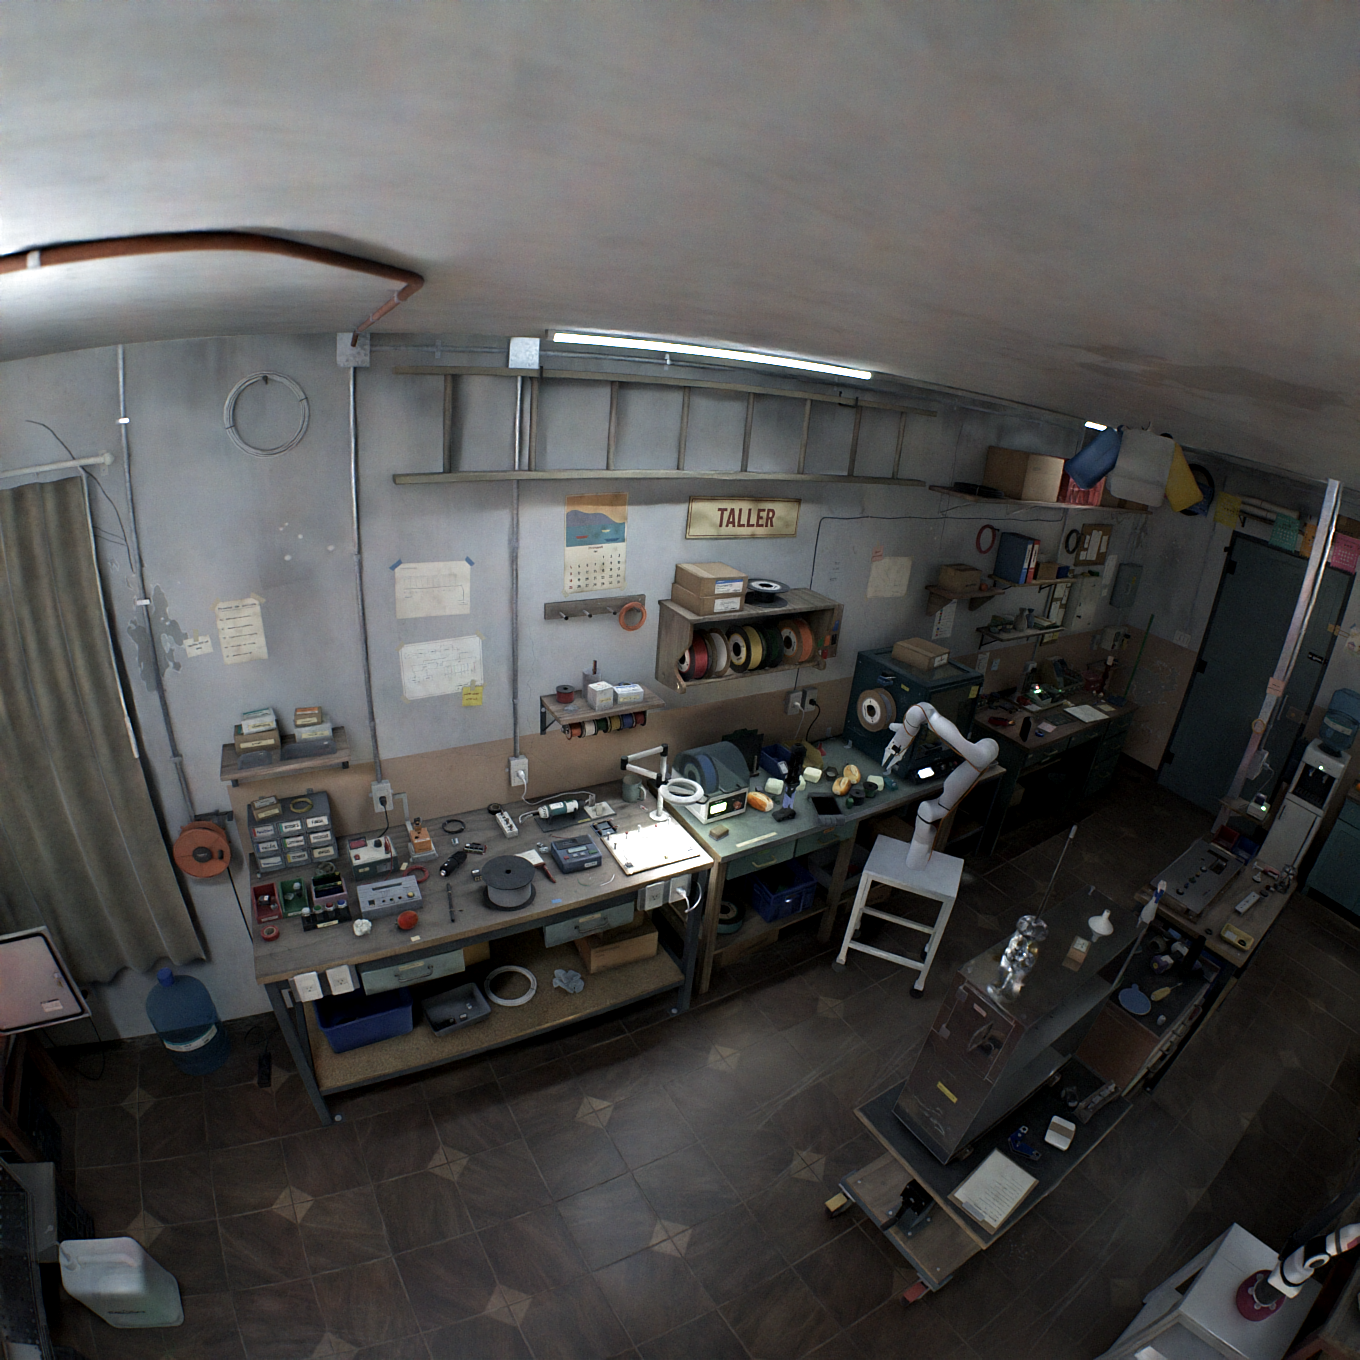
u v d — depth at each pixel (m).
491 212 0.491
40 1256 1.043
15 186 0.230
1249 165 0.188
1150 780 5.080
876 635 3.529
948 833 3.549
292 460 1.902
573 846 2.461
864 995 3.007
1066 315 0.644
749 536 2.877
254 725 2.043
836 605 2.951
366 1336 1.427
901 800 3.112
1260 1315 0.971
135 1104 1.941
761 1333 1.605
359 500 2.057
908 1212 1.767
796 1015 2.883
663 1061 2.612
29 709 1.643
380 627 2.248
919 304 0.771
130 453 1.632
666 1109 2.400
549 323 1.570
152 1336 1.147
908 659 3.289
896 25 0.172
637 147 0.333
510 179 0.400
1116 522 4.477
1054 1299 1.621
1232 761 4.459
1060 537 4.133
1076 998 1.702
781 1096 2.485
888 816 4.044
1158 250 0.345
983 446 3.431
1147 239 0.331
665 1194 2.066
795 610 2.840
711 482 2.695
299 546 2.010
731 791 2.751
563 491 2.404
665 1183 2.107
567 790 2.906
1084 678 4.664
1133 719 5.183
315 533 2.022
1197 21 0.111
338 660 2.211
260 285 0.808
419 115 0.277
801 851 2.884
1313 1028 2.585
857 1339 1.575
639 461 2.506
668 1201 2.041
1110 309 0.558
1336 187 0.166
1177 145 0.199
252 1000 2.473
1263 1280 1.049
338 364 1.825
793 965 3.170
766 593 2.835
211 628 1.947
